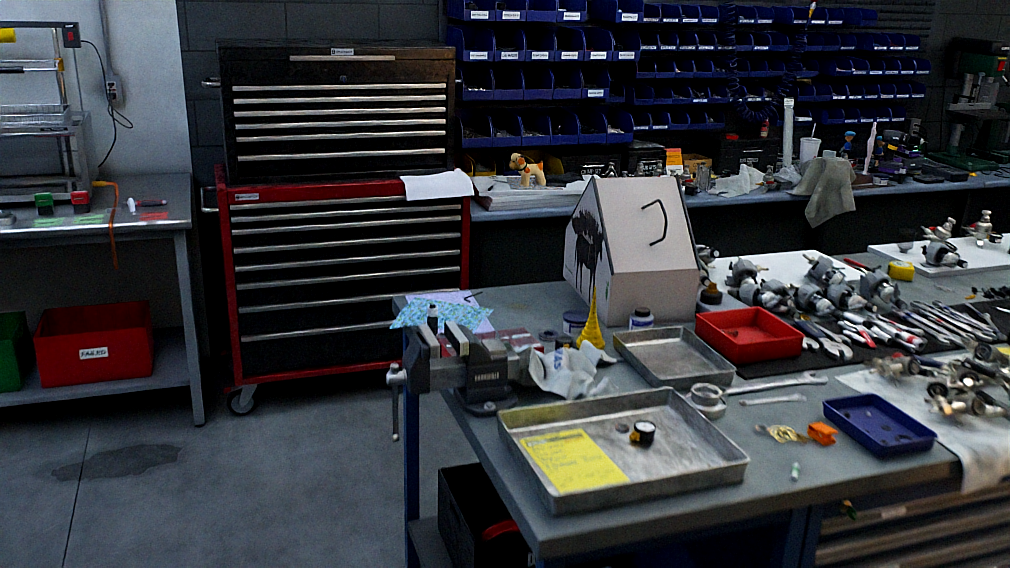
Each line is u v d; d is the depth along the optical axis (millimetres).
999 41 4555
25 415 3531
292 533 2868
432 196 3434
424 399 3772
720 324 2236
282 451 3339
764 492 1570
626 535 1482
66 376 3343
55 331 3554
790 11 4280
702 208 4047
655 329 2166
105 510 2952
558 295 2469
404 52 3351
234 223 3283
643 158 4252
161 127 3673
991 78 4651
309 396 3763
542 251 3894
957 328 2318
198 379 3415
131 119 3623
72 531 2840
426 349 1722
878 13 4657
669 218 2307
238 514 2955
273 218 3301
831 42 4465
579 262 2457
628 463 1639
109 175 3671
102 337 3337
